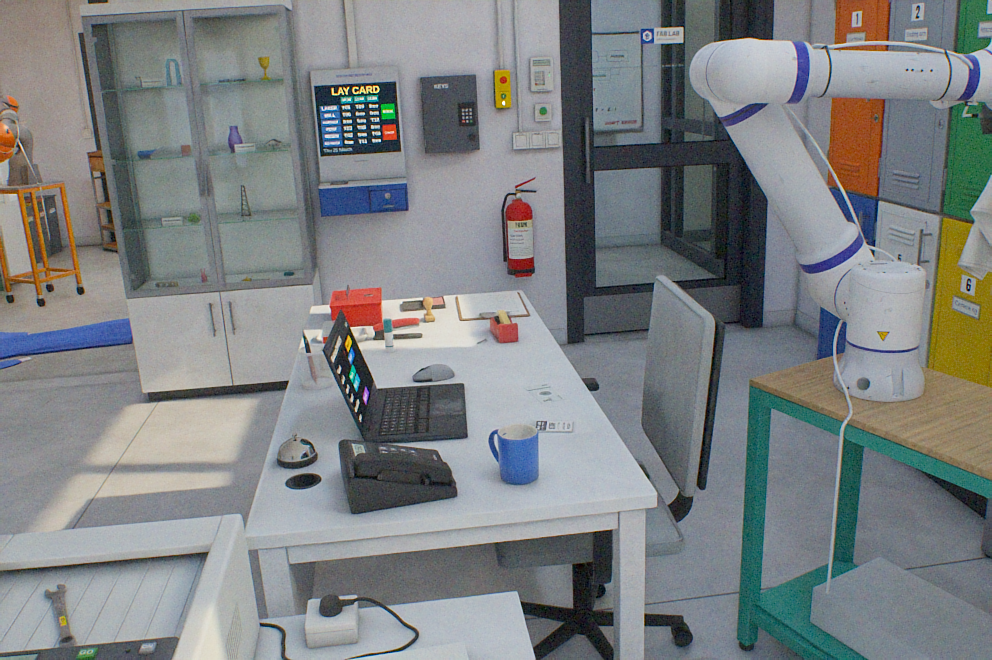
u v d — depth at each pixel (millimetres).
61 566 1307
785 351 4568
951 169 2763
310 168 4423
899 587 2056
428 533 1547
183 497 3251
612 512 1584
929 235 2904
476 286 4716
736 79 1723
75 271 6578
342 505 1582
